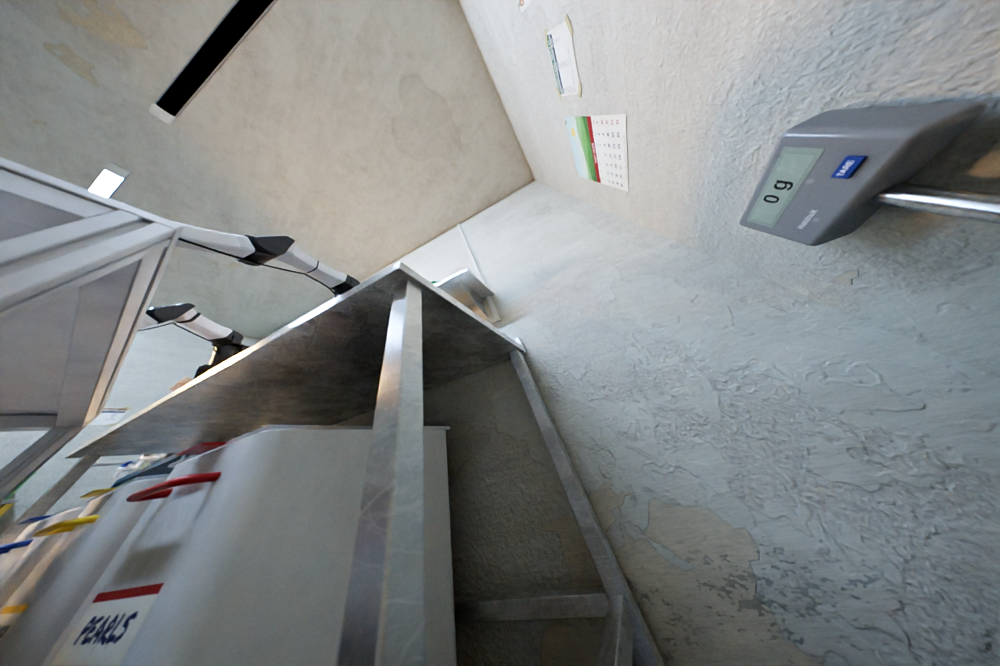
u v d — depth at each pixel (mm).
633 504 469
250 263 567
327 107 1282
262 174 1471
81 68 1026
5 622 349
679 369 578
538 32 756
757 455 433
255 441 338
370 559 147
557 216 1323
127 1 923
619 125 709
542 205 1499
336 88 1230
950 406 372
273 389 659
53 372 434
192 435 830
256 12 990
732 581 366
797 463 407
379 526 158
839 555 339
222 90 1158
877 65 287
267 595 261
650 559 416
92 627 252
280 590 270
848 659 295
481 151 1612
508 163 1712
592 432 581
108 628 240
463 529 581
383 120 1374
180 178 1407
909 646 284
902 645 286
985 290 325
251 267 1991
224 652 223
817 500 375
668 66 489
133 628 226
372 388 803
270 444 338
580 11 582
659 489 465
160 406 610
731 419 479
